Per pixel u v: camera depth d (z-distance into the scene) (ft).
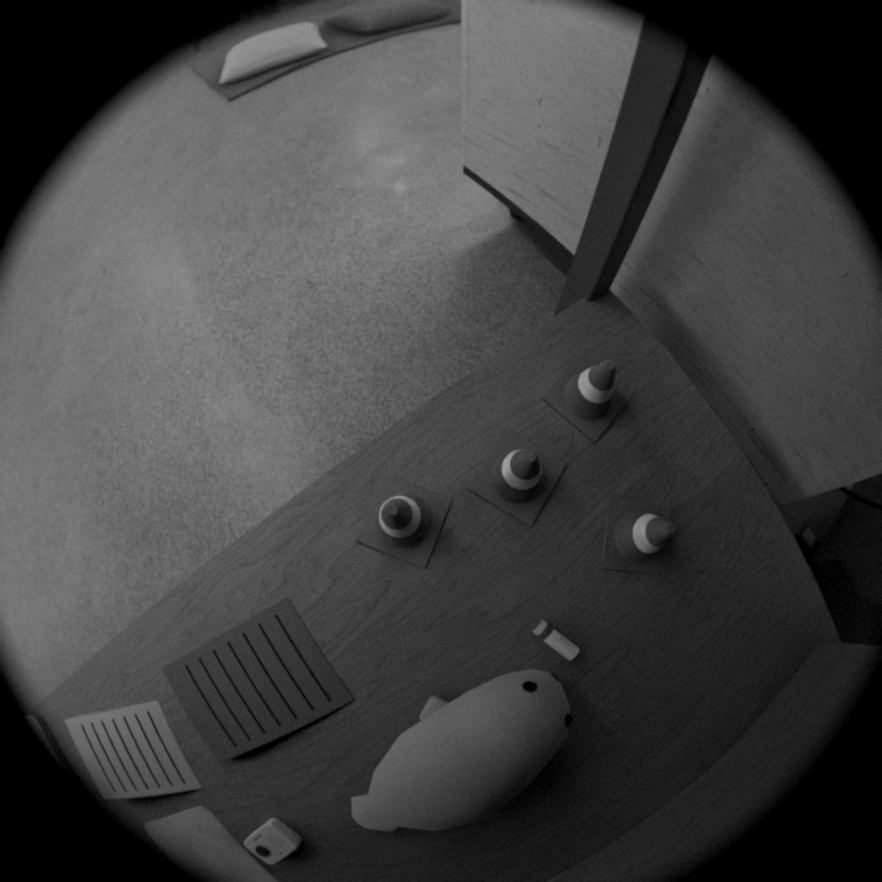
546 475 1.360
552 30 0.928
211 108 3.329
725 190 0.957
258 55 3.114
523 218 2.066
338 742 1.181
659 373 1.442
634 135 0.794
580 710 1.182
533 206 1.919
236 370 2.377
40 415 2.412
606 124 1.158
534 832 1.064
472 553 1.321
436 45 3.435
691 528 1.306
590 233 1.241
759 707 1.116
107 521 2.184
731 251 1.113
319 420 2.278
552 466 1.366
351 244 2.564
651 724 1.149
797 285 0.937
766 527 1.287
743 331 1.292
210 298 2.526
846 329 0.835
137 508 2.198
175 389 2.372
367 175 2.741
